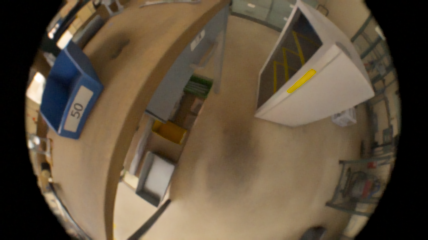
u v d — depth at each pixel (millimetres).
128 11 202
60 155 77
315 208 665
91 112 106
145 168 638
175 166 649
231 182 831
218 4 182
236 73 1105
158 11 172
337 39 178
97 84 102
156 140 744
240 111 996
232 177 843
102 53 142
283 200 756
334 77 258
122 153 111
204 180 836
